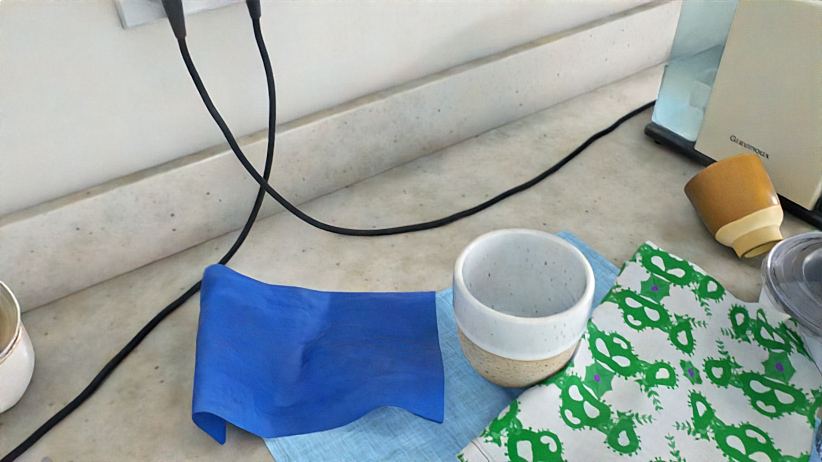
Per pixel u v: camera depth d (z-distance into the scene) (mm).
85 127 604
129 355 601
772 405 537
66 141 601
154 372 585
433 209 756
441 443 523
